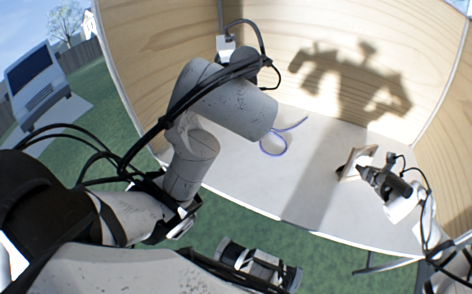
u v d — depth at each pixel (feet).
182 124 0.679
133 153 0.575
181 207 0.874
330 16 2.050
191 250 0.464
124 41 1.500
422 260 2.108
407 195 0.835
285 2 2.219
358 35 2.018
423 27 1.189
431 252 0.449
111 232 0.450
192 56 2.701
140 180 0.910
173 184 0.842
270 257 1.792
